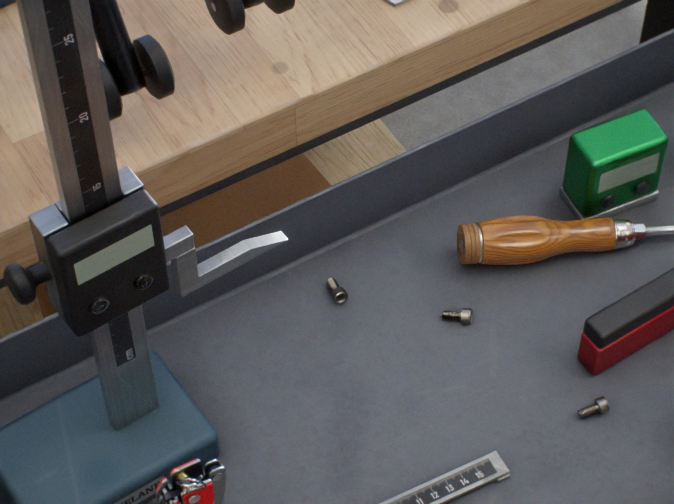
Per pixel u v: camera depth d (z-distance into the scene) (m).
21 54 1.044
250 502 0.964
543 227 1.052
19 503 0.934
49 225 0.805
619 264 1.070
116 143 0.997
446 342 1.033
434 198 1.105
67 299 0.824
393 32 1.053
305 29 1.055
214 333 1.039
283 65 1.036
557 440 0.988
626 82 1.135
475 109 2.233
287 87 1.024
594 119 1.146
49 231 0.803
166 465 0.949
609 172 1.052
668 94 1.162
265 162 1.126
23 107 1.016
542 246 1.051
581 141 1.053
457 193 1.108
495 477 0.966
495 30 1.076
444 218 1.095
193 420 0.964
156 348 1.032
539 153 1.129
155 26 1.058
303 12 1.065
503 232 1.047
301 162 1.677
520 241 1.048
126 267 0.831
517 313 1.046
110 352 0.902
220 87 1.025
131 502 0.951
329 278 1.059
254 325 1.043
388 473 0.976
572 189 1.082
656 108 1.154
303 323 1.043
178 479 0.862
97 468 0.945
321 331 1.039
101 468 0.945
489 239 1.046
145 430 0.960
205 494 0.883
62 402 0.973
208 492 0.883
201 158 1.008
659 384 1.012
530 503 0.962
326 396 1.009
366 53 1.042
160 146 0.995
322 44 1.047
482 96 2.248
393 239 1.084
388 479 0.973
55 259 0.802
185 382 1.017
